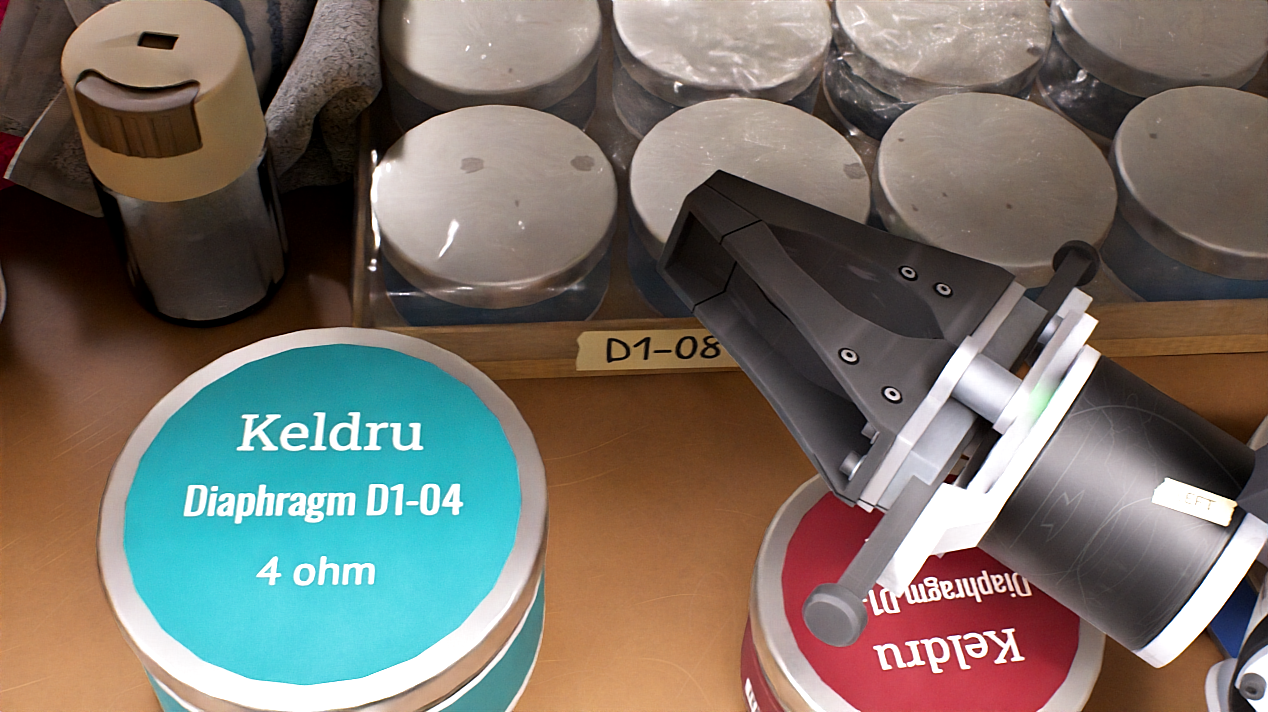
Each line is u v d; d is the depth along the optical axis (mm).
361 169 554
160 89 466
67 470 505
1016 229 527
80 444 512
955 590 427
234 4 558
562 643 474
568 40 578
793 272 373
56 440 512
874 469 348
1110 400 350
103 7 538
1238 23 600
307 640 394
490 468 429
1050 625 422
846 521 440
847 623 308
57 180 544
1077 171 546
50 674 460
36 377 528
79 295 551
